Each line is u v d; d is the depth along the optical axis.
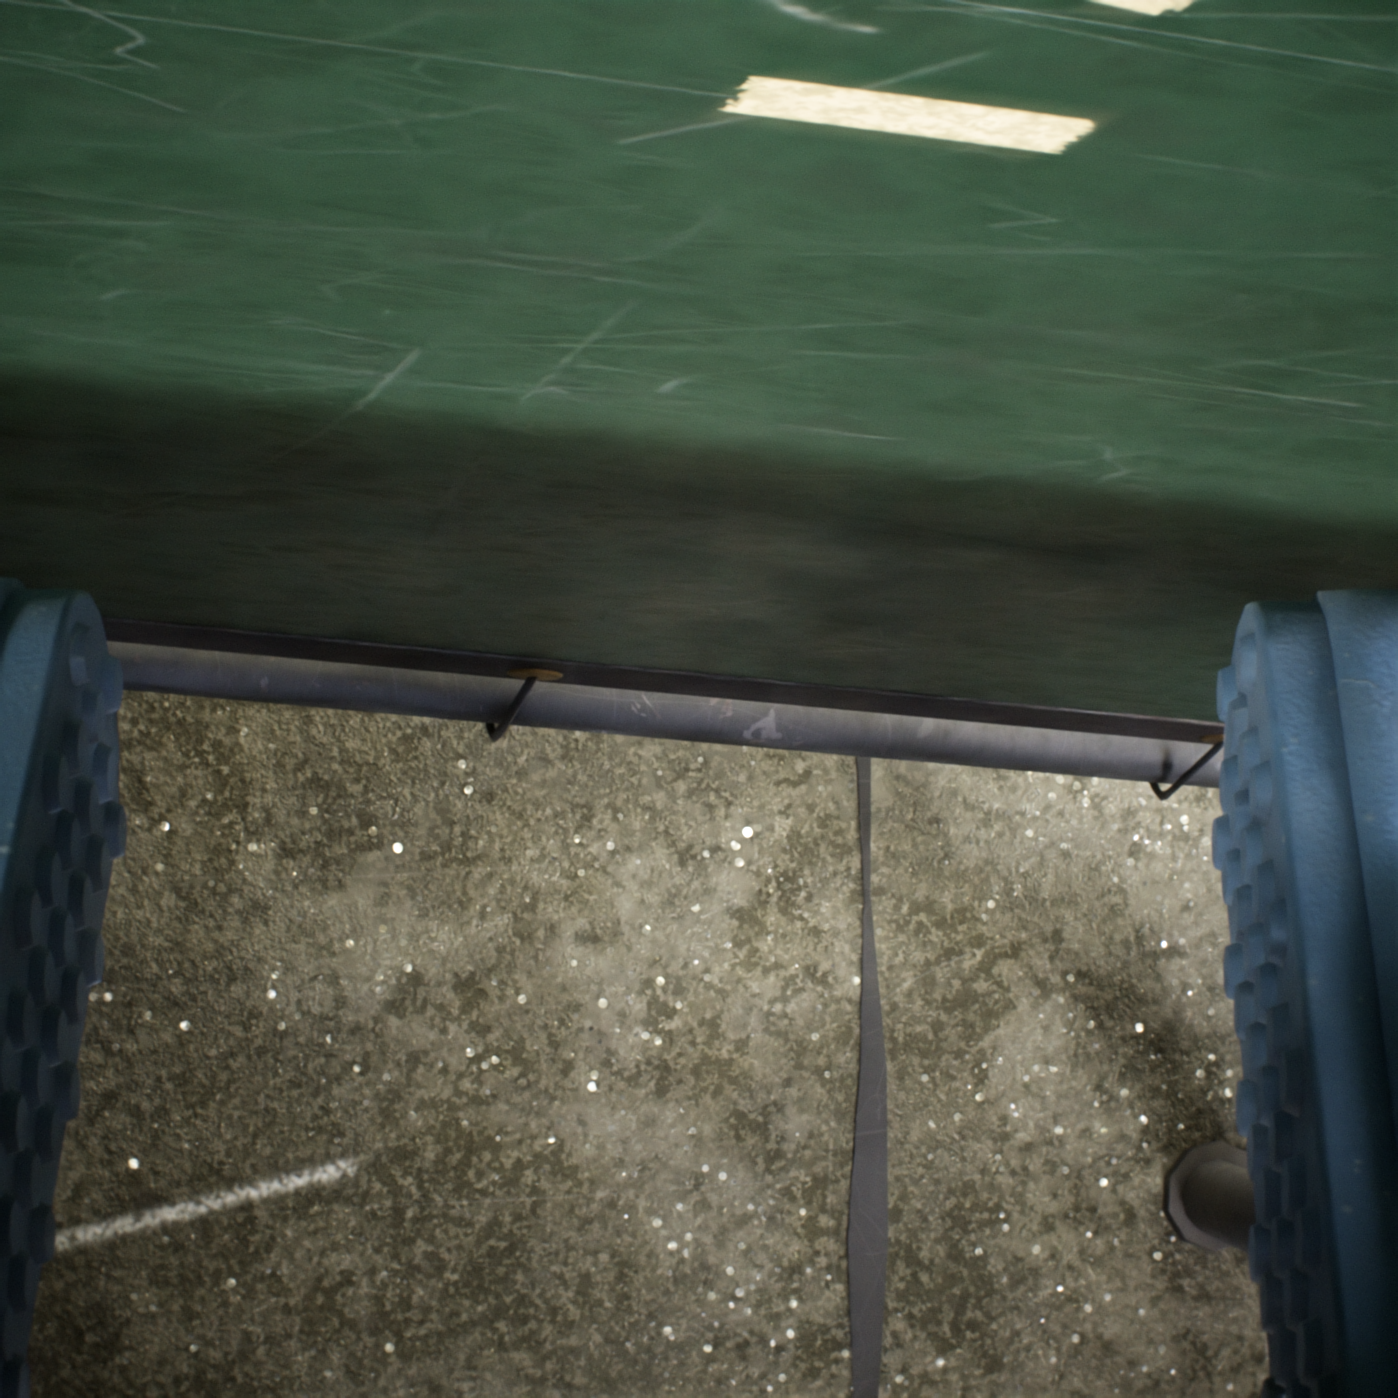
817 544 0.756
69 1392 1.155
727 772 1.244
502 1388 1.195
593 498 0.720
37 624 0.168
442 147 0.483
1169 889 1.284
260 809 1.197
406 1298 1.190
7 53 0.449
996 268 0.530
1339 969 0.152
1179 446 0.643
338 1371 1.180
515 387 0.625
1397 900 0.154
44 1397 1.152
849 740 1.017
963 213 0.502
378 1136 1.194
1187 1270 1.268
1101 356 0.580
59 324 0.595
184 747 1.192
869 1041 1.245
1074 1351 1.253
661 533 0.754
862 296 0.550
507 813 1.220
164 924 1.183
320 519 0.758
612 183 0.496
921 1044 1.251
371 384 0.628
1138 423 0.626
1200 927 1.286
